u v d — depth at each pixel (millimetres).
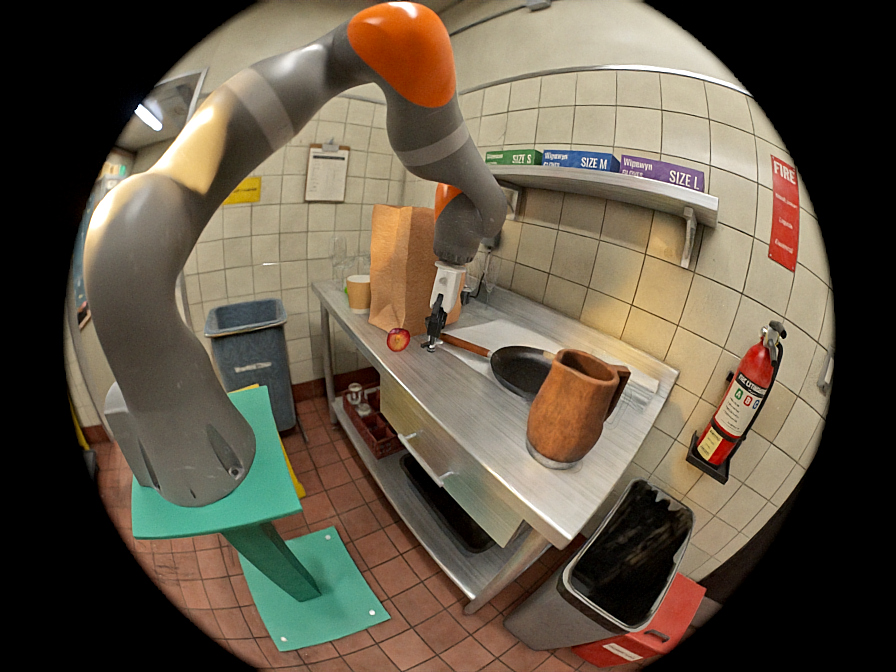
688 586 399
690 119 409
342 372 1827
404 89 270
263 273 1266
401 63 228
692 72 309
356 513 1079
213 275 1085
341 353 1768
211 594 451
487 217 517
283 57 171
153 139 1744
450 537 820
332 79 255
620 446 470
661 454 670
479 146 1049
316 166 1187
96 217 86
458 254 592
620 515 723
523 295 1036
